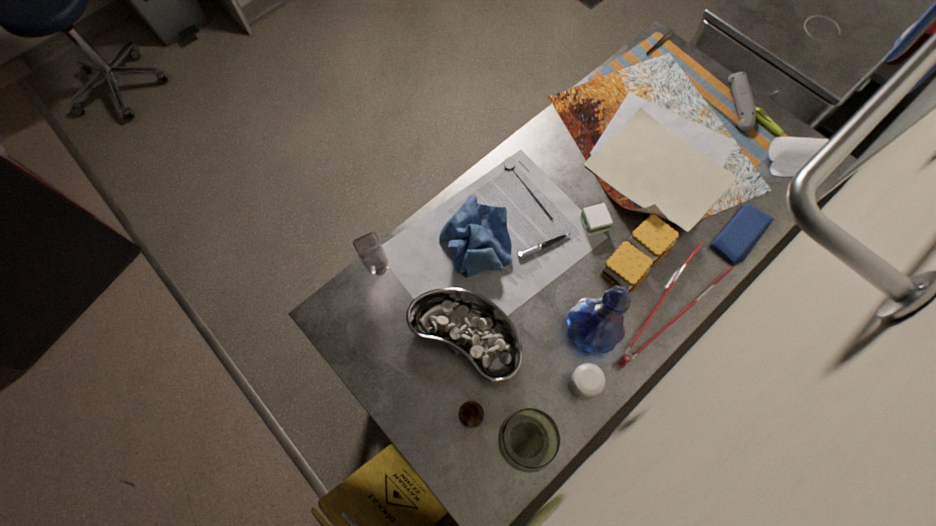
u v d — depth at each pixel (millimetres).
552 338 1018
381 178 2151
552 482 1055
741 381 550
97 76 2225
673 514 404
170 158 2209
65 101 2337
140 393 1830
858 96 2102
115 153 2224
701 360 828
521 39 2429
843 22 1300
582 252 1086
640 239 1042
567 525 653
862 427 287
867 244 590
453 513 902
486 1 2527
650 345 1009
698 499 388
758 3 1330
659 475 514
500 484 918
